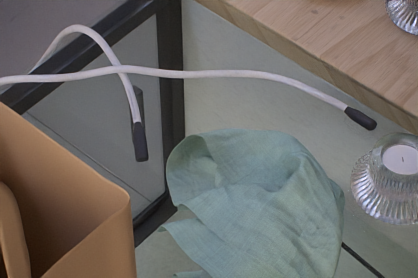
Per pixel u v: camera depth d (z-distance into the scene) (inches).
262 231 41.56
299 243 41.46
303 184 42.50
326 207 42.33
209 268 41.80
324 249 41.58
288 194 42.22
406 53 49.01
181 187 44.49
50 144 29.81
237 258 41.68
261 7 50.83
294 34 49.77
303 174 42.65
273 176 44.73
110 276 29.64
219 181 44.11
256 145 45.22
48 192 31.76
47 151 30.20
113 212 29.64
